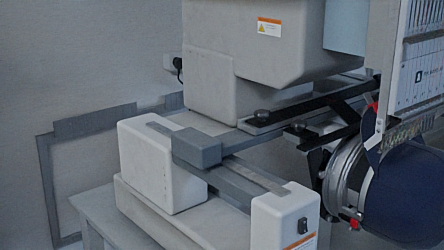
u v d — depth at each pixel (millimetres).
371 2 732
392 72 707
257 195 697
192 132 799
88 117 1724
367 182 834
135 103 1832
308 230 703
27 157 1671
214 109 1057
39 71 1616
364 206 842
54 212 1762
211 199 953
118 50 1779
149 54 1868
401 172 804
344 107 951
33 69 1601
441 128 3666
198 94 1091
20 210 1709
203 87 1069
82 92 1735
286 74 869
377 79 1062
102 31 1719
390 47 698
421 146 847
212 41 1014
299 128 856
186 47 1086
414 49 708
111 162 1894
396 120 732
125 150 976
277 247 670
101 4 1689
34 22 1562
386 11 716
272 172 1044
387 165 825
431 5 726
